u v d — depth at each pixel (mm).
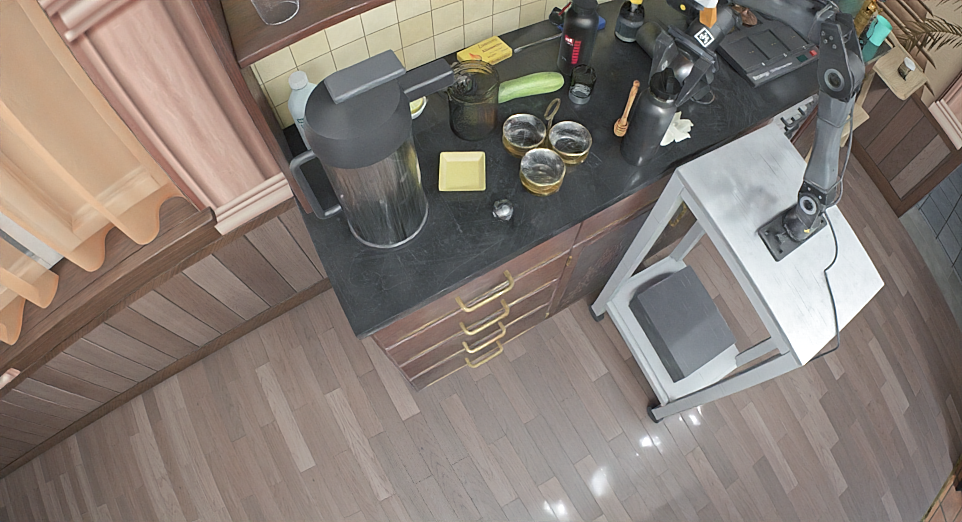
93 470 1459
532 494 1537
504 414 1646
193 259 1213
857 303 816
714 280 1845
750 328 1766
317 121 606
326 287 1789
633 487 1541
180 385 1642
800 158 952
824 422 1603
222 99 874
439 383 1685
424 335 1084
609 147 990
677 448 1592
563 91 1048
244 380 1665
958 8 1099
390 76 593
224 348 1710
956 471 1435
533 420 1639
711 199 901
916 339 1727
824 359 1708
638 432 1619
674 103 824
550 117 852
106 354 1280
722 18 721
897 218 1993
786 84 1101
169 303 1303
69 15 497
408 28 958
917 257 1904
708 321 1447
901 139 1779
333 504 1505
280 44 581
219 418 1602
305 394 1656
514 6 1053
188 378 1655
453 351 1347
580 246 1146
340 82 586
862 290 828
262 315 1689
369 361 1710
